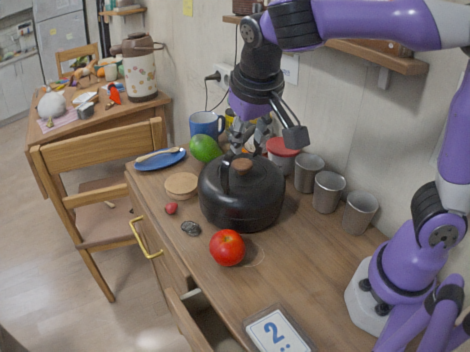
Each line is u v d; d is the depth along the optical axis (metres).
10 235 1.537
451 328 0.115
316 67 0.579
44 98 1.154
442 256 0.292
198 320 0.541
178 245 0.542
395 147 0.482
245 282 0.479
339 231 0.567
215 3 0.789
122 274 1.391
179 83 1.241
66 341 1.054
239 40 0.769
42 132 1.088
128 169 0.736
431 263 0.297
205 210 0.560
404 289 0.334
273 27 0.241
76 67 1.648
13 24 2.642
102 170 2.106
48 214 1.713
